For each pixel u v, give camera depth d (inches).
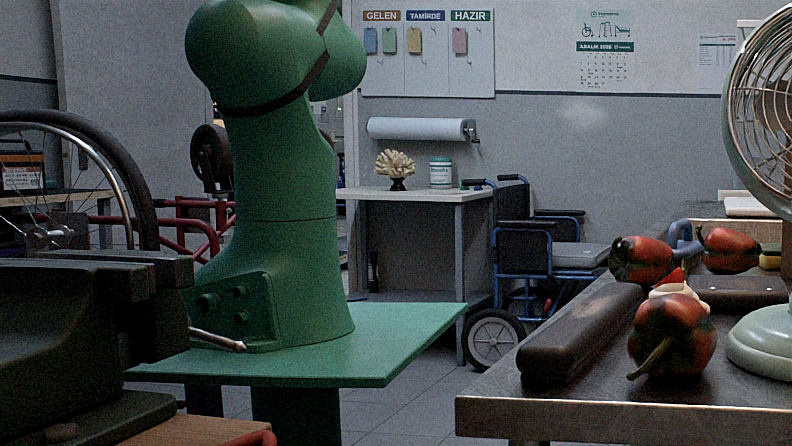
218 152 67.20
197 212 87.17
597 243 156.73
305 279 33.49
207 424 22.65
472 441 107.32
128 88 138.21
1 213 119.94
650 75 152.51
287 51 31.19
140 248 66.18
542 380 25.22
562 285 145.50
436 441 107.03
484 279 159.19
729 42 150.70
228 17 29.16
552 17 152.75
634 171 154.68
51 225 66.03
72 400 21.12
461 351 141.35
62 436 19.53
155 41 144.29
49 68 126.73
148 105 143.48
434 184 152.44
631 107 153.42
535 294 156.43
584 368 26.96
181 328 25.76
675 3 150.75
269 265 32.58
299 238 33.29
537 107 154.78
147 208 65.70
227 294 32.59
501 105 155.26
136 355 24.33
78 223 69.15
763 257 47.96
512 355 28.41
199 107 158.02
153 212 66.13
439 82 155.06
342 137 398.40
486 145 156.31
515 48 153.90
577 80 153.60
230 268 32.67
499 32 153.81
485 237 158.28
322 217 34.16
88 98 129.45
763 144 152.27
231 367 29.64
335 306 34.79
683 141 153.35
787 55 30.03
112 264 22.41
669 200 154.76
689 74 151.94
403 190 147.34
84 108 128.74
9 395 19.52
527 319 137.33
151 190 145.25
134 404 22.40
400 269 160.27
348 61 35.82
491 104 155.39
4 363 19.40
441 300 149.59
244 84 30.17
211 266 33.01
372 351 32.64
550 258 134.72
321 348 32.86
